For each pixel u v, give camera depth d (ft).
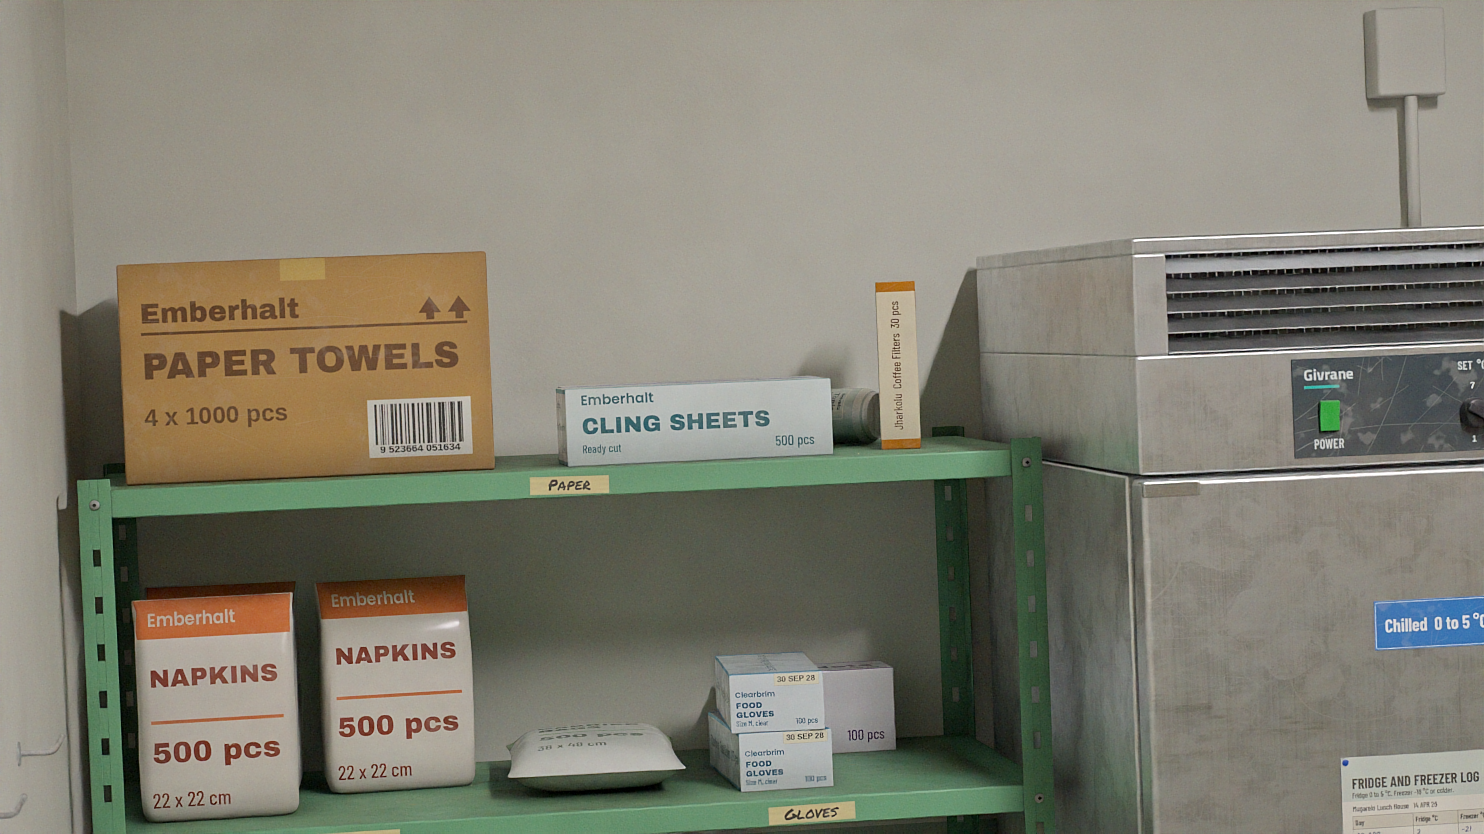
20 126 10.333
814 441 11.567
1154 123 13.026
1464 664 10.552
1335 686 10.494
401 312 11.380
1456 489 10.534
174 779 11.345
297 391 11.349
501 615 12.716
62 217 11.927
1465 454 10.556
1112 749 10.932
